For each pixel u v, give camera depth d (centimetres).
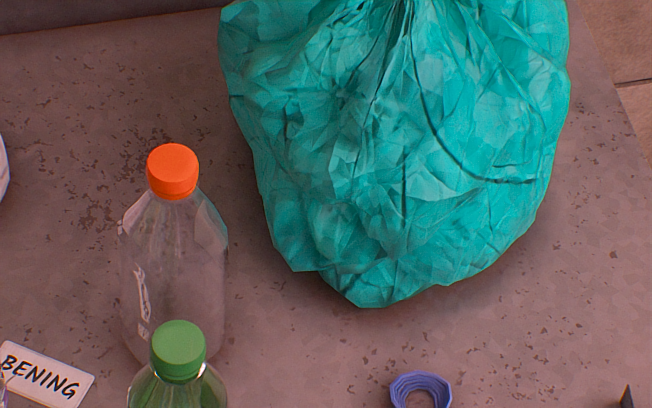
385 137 111.4
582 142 135.9
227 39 121.5
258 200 130.4
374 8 113.2
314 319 124.6
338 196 114.2
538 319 125.9
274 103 115.7
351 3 113.1
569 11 144.0
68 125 133.3
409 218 113.9
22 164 130.9
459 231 117.6
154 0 138.9
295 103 115.4
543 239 130.2
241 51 120.7
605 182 133.7
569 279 128.2
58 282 124.9
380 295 122.7
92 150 132.1
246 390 120.8
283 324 124.2
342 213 117.5
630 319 126.5
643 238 130.9
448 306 126.0
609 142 136.1
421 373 121.1
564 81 118.1
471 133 113.4
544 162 120.8
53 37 138.4
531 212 122.0
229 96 124.8
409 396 121.4
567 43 120.8
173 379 100.0
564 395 122.3
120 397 119.8
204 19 140.7
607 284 128.2
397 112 111.8
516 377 122.9
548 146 121.0
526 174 119.0
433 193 113.3
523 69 116.6
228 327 123.7
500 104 114.8
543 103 117.9
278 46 117.0
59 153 131.7
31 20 137.4
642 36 164.3
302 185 115.8
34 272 125.3
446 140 112.4
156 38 139.1
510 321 125.7
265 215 129.7
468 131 113.2
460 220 117.5
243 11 119.2
